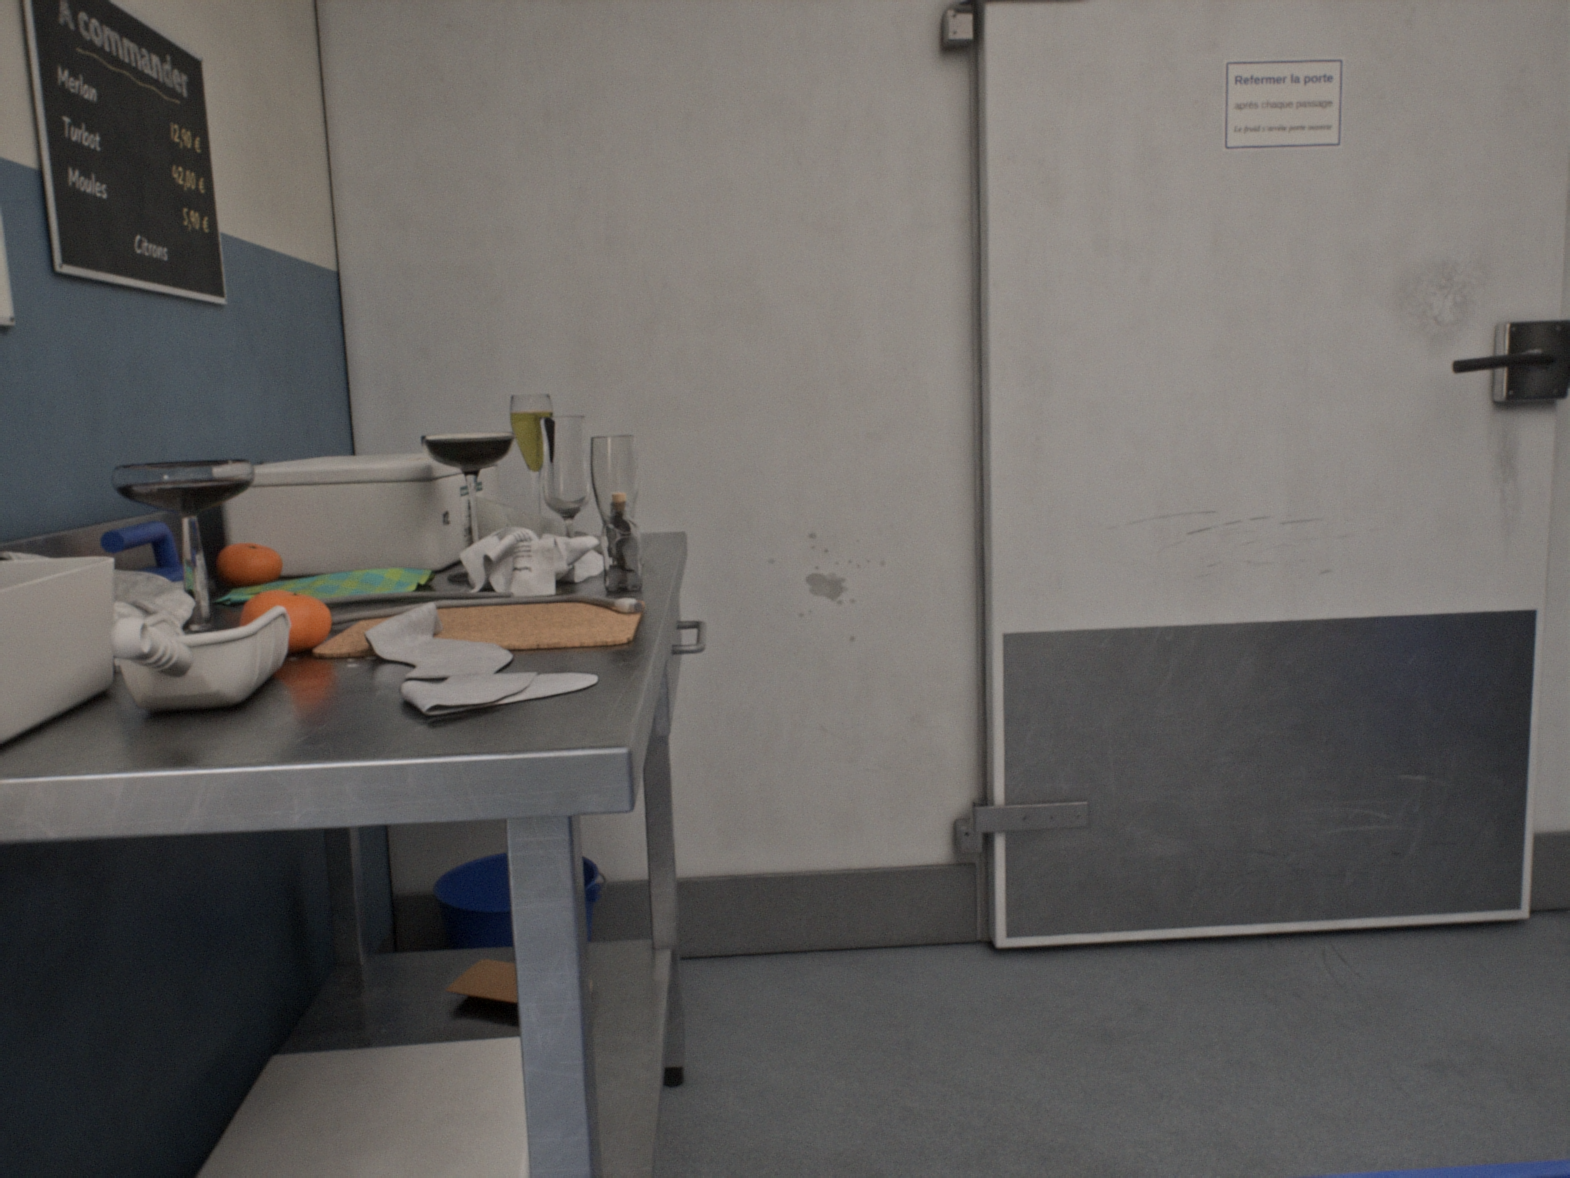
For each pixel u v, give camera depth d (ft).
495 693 2.738
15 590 2.509
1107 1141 5.817
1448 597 7.543
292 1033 5.561
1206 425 7.320
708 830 7.811
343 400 7.233
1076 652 7.476
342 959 6.215
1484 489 7.457
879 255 7.352
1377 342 7.298
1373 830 7.732
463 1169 3.707
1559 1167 2.080
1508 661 7.615
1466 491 7.453
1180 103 7.048
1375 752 7.659
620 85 7.145
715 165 7.234
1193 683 7.539
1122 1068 6.436
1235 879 7.735
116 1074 4.303
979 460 7.530
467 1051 4.390
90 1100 4.126
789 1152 5.822
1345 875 7.766
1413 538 7.479
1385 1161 5.593
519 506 7.463
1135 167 7.087
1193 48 7.008
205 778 2.298
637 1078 5.085
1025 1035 6.801
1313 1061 6.436
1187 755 7.603
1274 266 7.205
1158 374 7.263
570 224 7.243
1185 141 7.079
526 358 7.340
